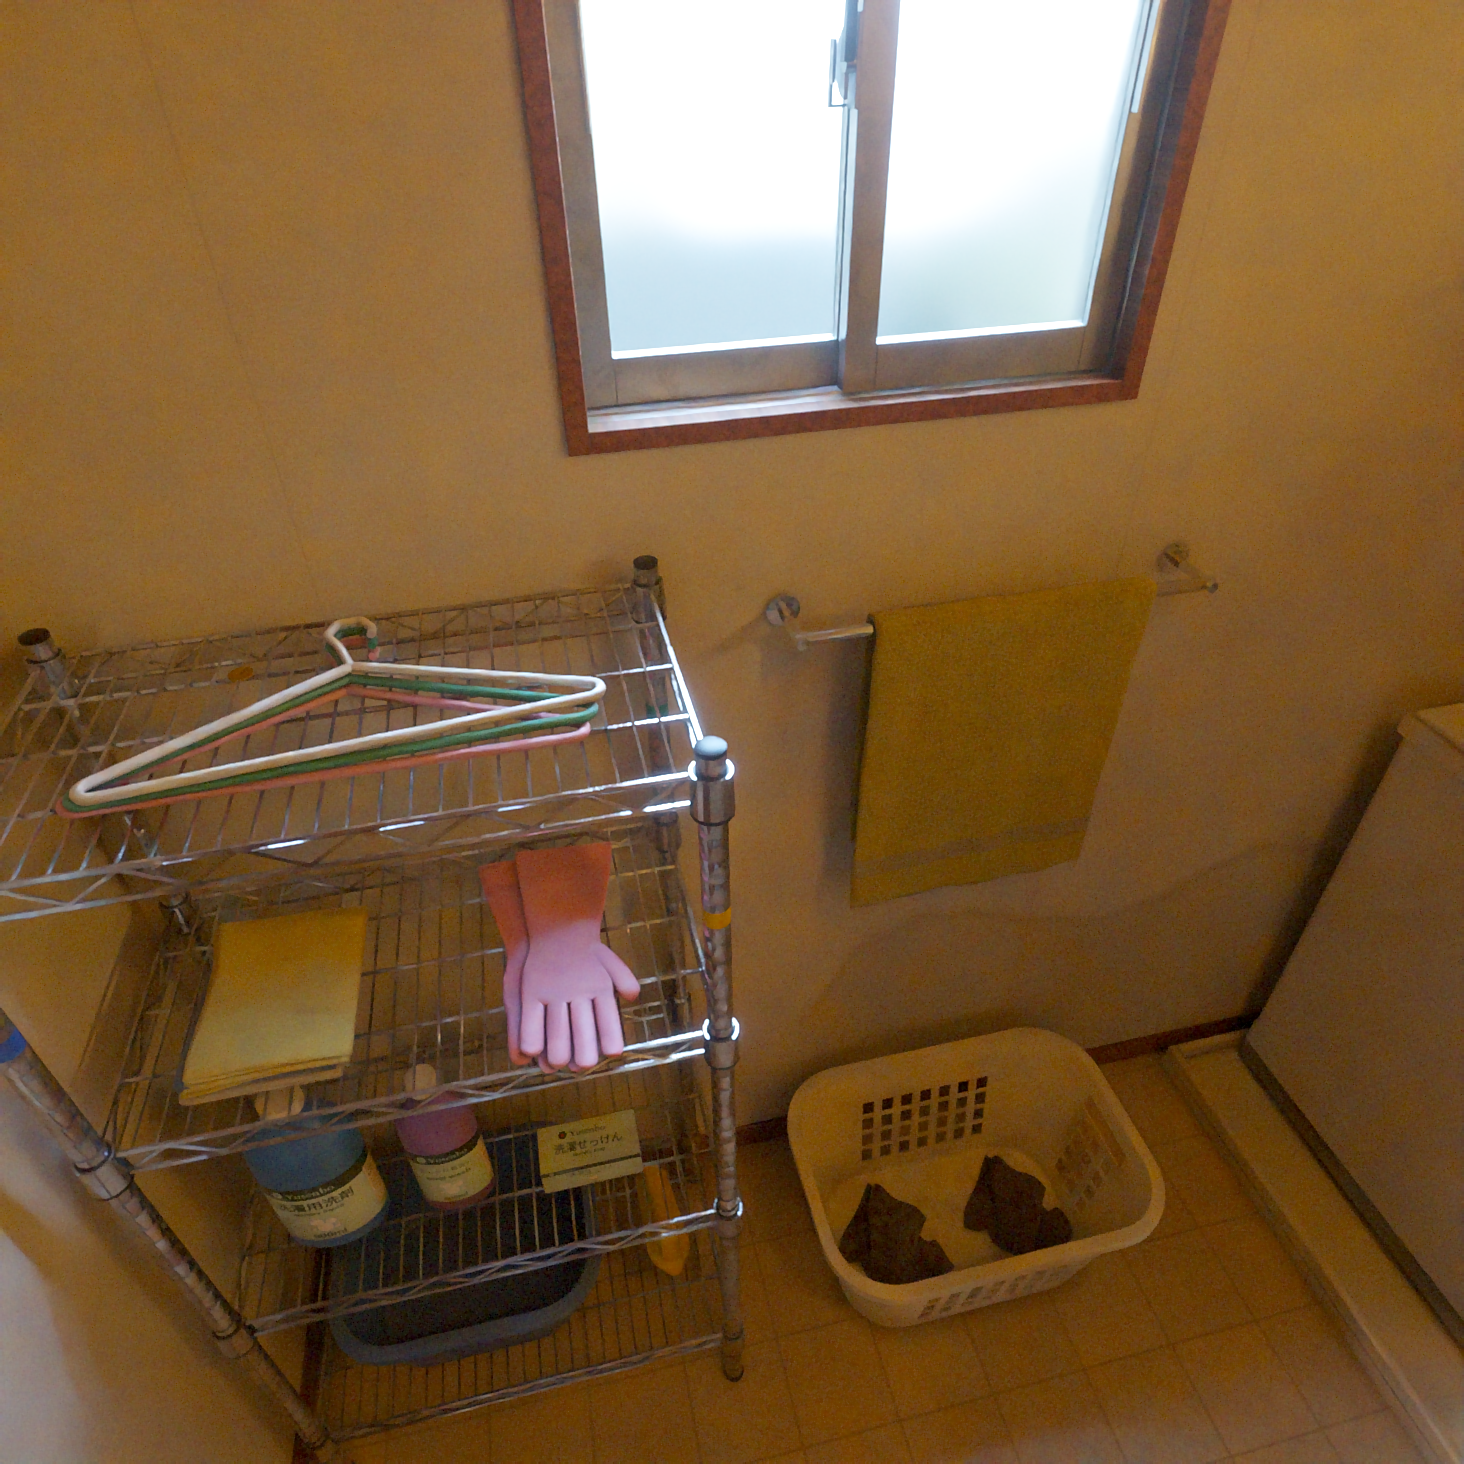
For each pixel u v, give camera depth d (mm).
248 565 939
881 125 858
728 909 840
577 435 927
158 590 934
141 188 747
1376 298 1040
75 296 778
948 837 1275
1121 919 1626
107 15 684
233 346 825
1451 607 1353
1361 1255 1573
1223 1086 1821
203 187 755
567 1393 1466
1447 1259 1453
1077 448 1068
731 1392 1463
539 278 846
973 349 1000
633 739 1170
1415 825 1393
